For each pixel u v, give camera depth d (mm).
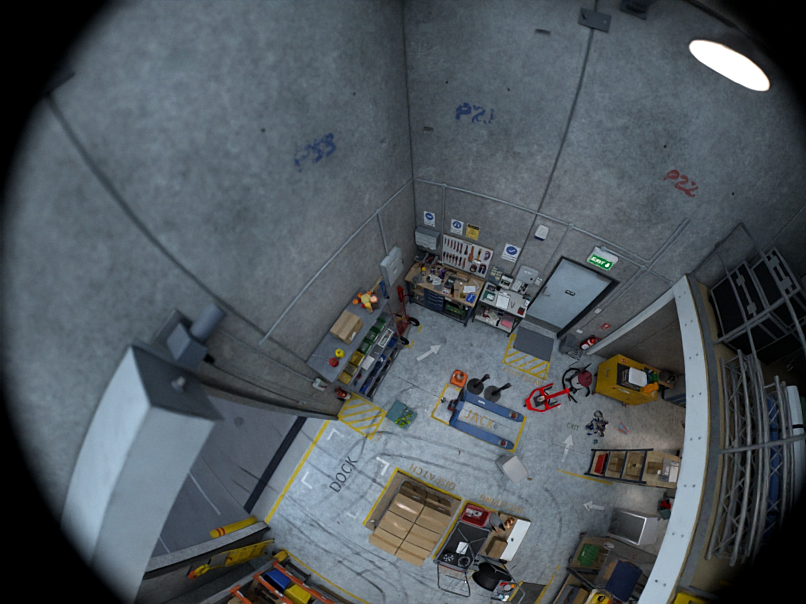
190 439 691
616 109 1181
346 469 3054
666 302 2109
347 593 1662
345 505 2687
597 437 3042
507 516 2426
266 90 862
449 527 2475
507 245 3152
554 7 752
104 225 404
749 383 779
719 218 1089
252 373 1638
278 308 1741
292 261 1716
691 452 868
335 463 3104
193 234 892
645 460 1679
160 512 414
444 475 3000
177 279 872
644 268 2105
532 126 1752
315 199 1675
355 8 888
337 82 1248
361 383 3026
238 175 1010
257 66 718
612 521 2004
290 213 1509
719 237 1191
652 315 2512
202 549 973
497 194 2597
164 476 505
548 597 1379
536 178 2177
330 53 1035
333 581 1789
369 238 2656
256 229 1294
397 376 3998
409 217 3412
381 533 2006
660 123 1004
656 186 1427
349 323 2417
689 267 1677
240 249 1232
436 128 2243
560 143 1739
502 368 3998
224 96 678
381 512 2568
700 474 654
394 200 2814
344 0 778
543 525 2301
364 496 2798
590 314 3283
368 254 2777
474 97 1773
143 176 512
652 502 1967
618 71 917
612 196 1819
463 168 2530
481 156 2295
